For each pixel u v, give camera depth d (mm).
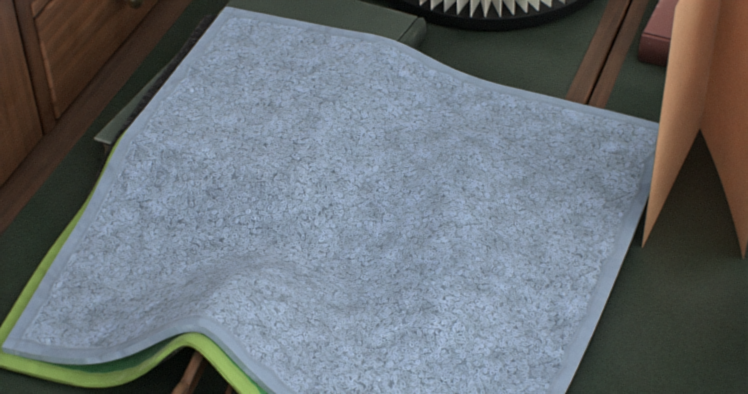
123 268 725
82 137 815
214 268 715
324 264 722
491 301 694
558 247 728
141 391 676
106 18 849
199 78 812
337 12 870
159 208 751
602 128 797
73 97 834
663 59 845
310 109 788
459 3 874
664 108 682
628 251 738
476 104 814
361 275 715
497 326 685
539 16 876
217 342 639
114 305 703
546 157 780
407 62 826
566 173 770
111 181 762
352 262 723
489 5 882
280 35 840
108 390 677
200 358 641
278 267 704
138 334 666
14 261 742
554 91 835
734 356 684
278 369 646
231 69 817
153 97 810
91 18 832
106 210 753
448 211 731
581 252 726
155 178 758
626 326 700
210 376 682
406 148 774
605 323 701
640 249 738
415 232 726
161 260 729
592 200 754
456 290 692
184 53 840
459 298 689
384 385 659
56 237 755
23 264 740
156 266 725
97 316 698
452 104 812
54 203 774
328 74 811
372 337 676
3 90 760
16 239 754
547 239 732
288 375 647
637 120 803
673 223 752
